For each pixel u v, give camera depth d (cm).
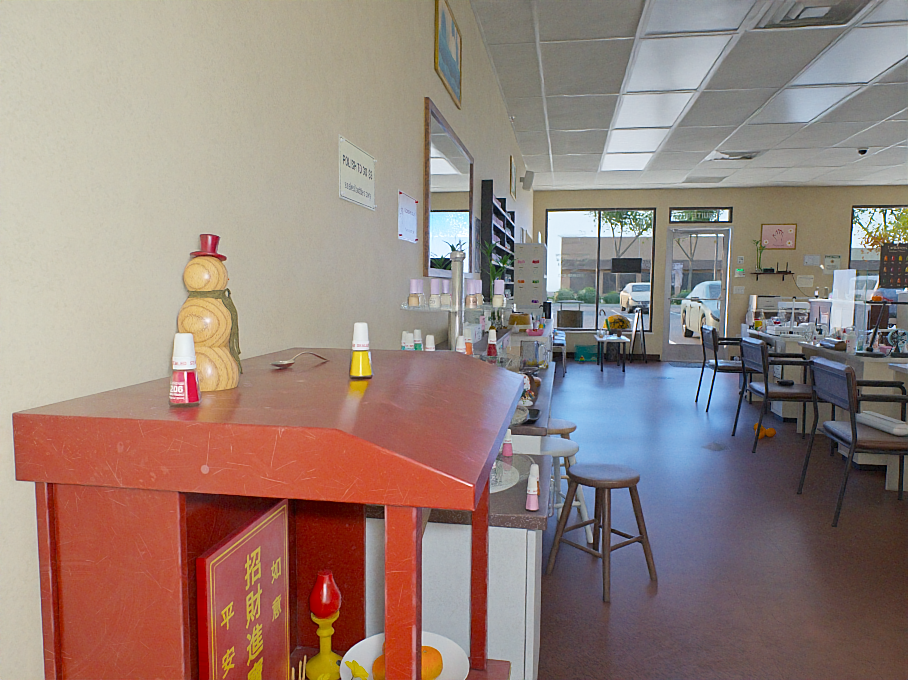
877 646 222.7
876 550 304.0
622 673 206.1
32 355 68.6
